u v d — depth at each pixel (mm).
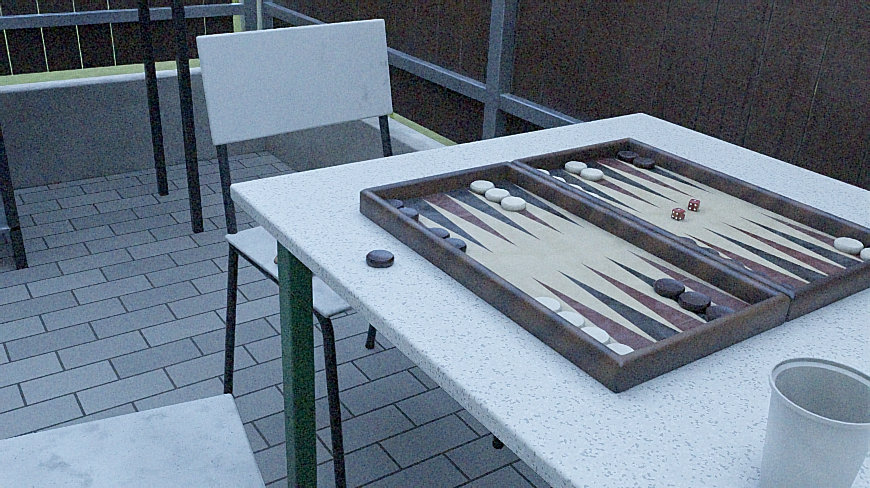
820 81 1388
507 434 616
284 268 1049
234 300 1669
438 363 685
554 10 1889
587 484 558
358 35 1673
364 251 872
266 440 1720
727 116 1558
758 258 878
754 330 741
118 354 1987
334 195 1011
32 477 955
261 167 3204
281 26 3162
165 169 2867
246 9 3131
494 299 769
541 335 720
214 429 1048
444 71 2270
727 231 941
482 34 2131
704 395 659
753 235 934
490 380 665
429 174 1093
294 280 1052
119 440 1021
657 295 792
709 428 620
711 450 596
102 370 1924
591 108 1855
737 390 667
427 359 696
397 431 1766
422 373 1969
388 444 1726
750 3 1467
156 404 1815
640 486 558
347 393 1883
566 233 916
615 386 653
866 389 533
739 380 680
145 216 2734
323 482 1613
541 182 1006
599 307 766
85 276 2337
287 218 942
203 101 3150
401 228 889
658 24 1648
